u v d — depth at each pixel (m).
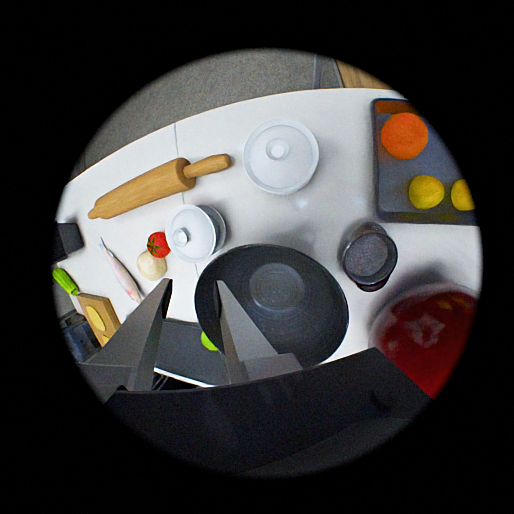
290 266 0.318
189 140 0.275
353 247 0.283
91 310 0.506
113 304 0.504
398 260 0.274
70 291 0.509
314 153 0.196
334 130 0.227
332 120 0.222
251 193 0.289
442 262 0.254
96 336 0.596
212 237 0.266
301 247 0.305
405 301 0.216
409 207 0.240
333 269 0.306
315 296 0.306
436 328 0.149
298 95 0.217
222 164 0.245
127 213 0.359
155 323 0.071
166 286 0.100
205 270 0.233
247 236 0.318
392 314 0.222
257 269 0.335
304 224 0.290
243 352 0.062
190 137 0.272
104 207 0.298
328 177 0.255
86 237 0.428
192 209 0.258
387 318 0.228
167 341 0.491
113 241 0.401
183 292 0.400
